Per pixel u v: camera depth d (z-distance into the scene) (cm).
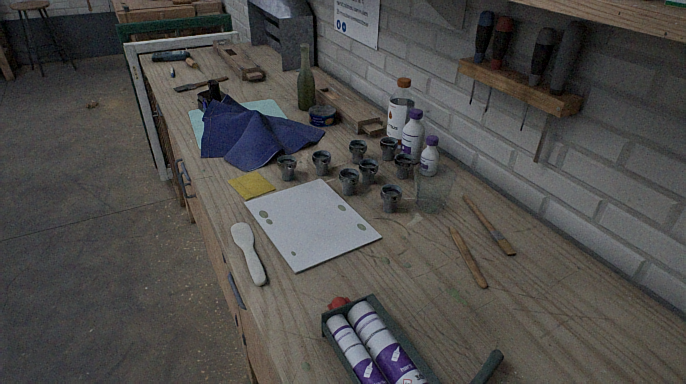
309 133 126.5
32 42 399.5
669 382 62.5
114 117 340.9
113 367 160.6
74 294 189.6
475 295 75.9
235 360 163.6
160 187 259.9
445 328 69.9
